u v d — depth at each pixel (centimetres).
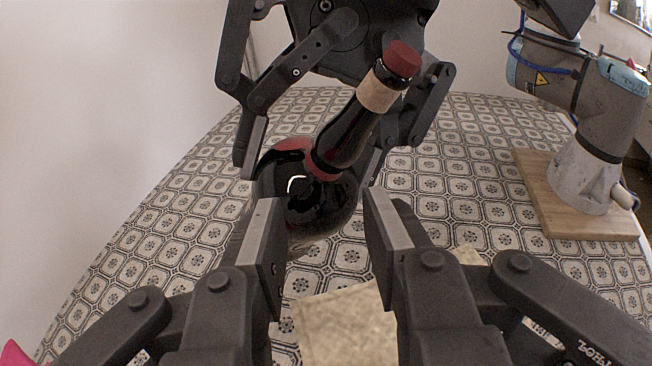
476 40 55.1
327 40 11.9
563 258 26.0
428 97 15.2
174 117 50.9
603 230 25.3
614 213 26.7
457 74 62.3
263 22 66.4
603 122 22.7
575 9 6.4
